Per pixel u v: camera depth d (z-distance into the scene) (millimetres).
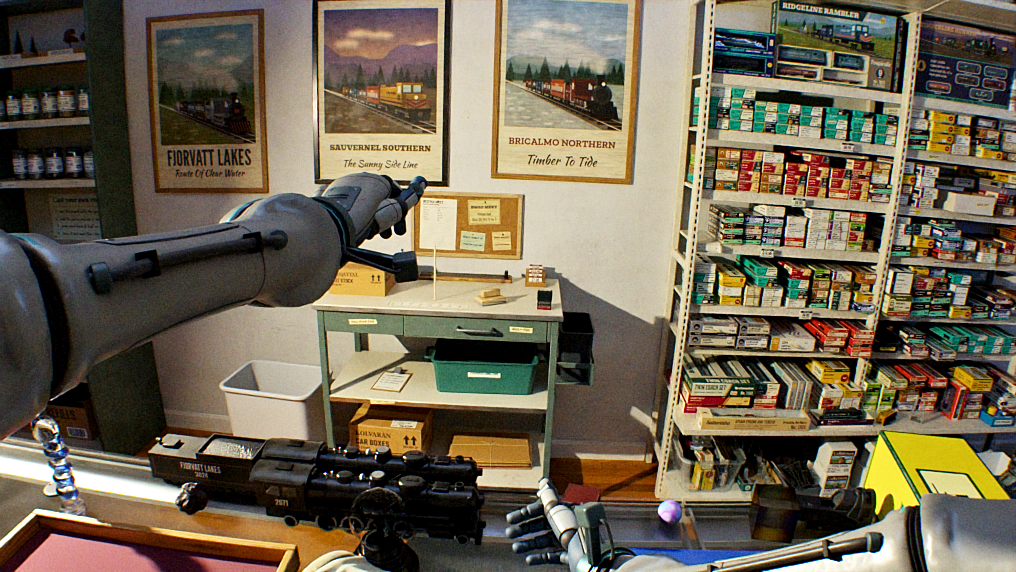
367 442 2389
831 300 2239
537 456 2510
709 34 1963
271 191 2498
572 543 564
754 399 2268
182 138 2438
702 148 2114
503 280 2431
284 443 878
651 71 2299
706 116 2044
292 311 2649
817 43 2009
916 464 807
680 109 2336
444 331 2121
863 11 1965
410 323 2118
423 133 2401
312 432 2295
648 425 2735
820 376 2328
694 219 2150
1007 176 2132
